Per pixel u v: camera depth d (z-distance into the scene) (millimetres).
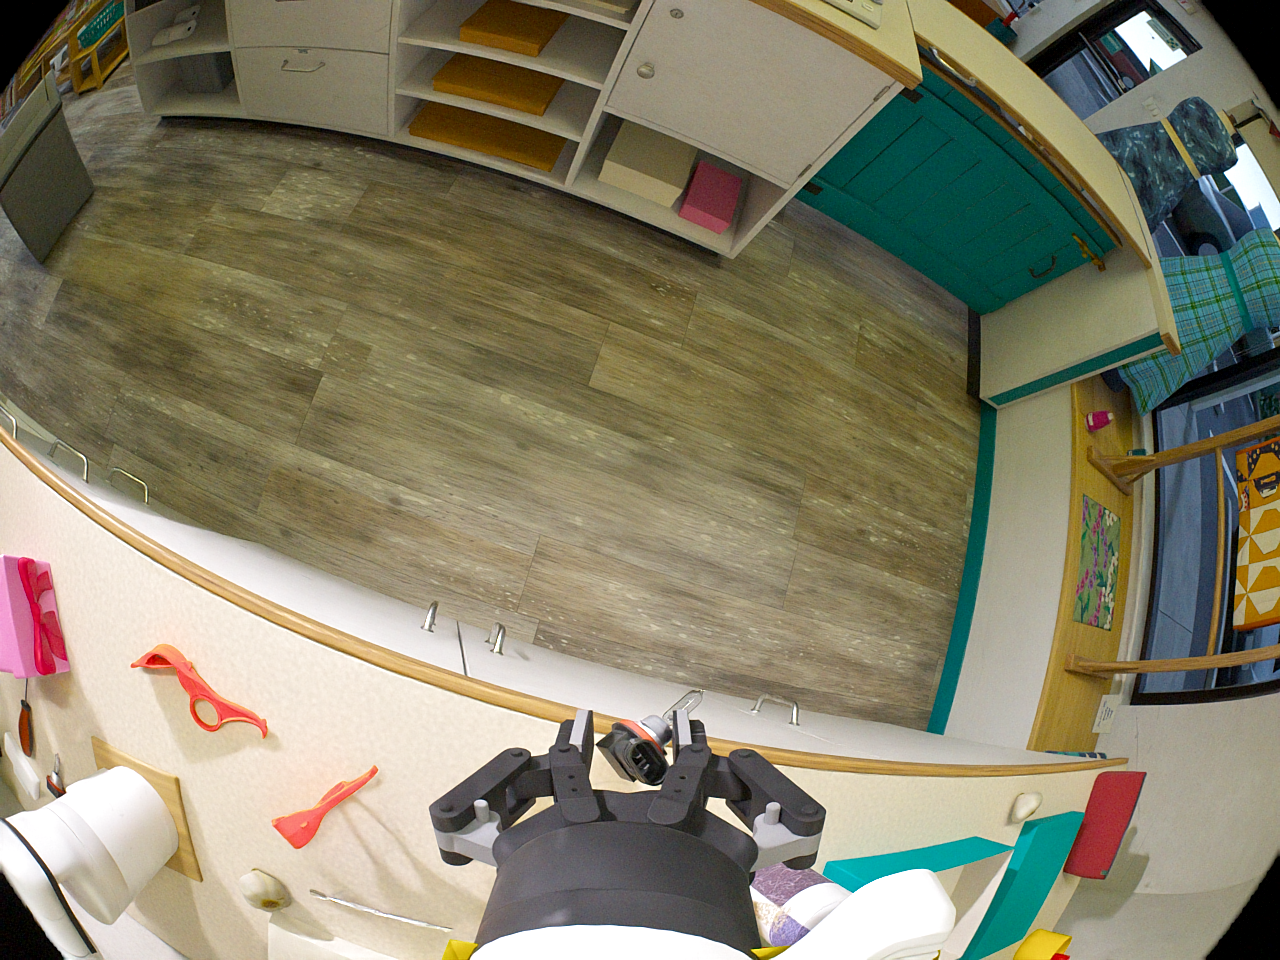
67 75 655
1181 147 886
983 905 446
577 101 1218
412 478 1295
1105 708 1238
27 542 288
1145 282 1027
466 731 407
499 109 1158
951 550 1699
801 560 1535
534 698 437
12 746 199
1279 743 359
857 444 1643
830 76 840
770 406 1578
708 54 877
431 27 940
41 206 733
